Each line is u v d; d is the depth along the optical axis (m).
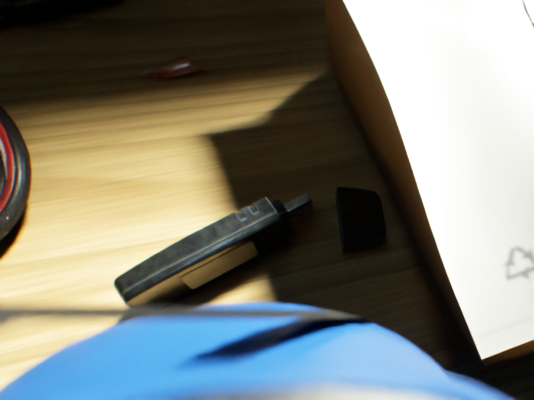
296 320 0.071
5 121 0.195
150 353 0.058
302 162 0.231
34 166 0.205
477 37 0.145
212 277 0.201
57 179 0.206
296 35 0.248
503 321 0.133
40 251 0.197
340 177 0.233
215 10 0.242
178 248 0.182
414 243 0.232
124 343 0.061
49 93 0.214
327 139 0.237
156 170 0.215
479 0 0.147
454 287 0.133
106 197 0.208
